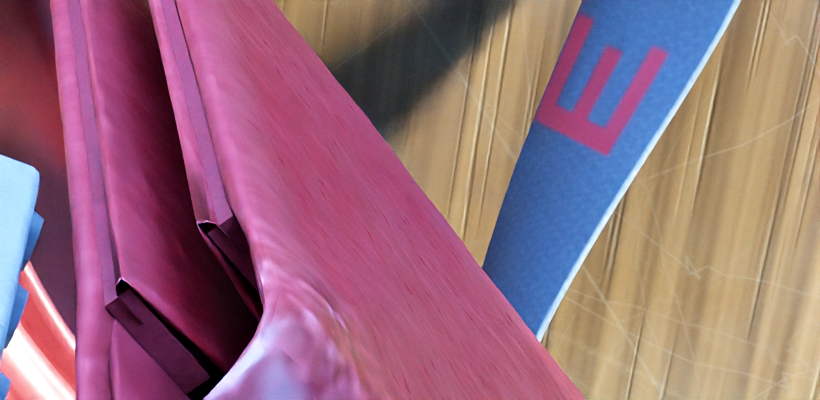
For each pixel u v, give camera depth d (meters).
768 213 0.221
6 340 0.084
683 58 0.201
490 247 0.215
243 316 0.098
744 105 0.217
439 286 0.119
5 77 0.224
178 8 0.109
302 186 0.096
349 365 0.077
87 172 0.099
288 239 0.083
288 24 0.138
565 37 0.218
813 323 0.225
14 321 0.083
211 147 0.092
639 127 0.202
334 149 0.114
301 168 0.099
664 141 0.220
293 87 0.114
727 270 0.224
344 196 0.105
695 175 0.221
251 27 0.118
